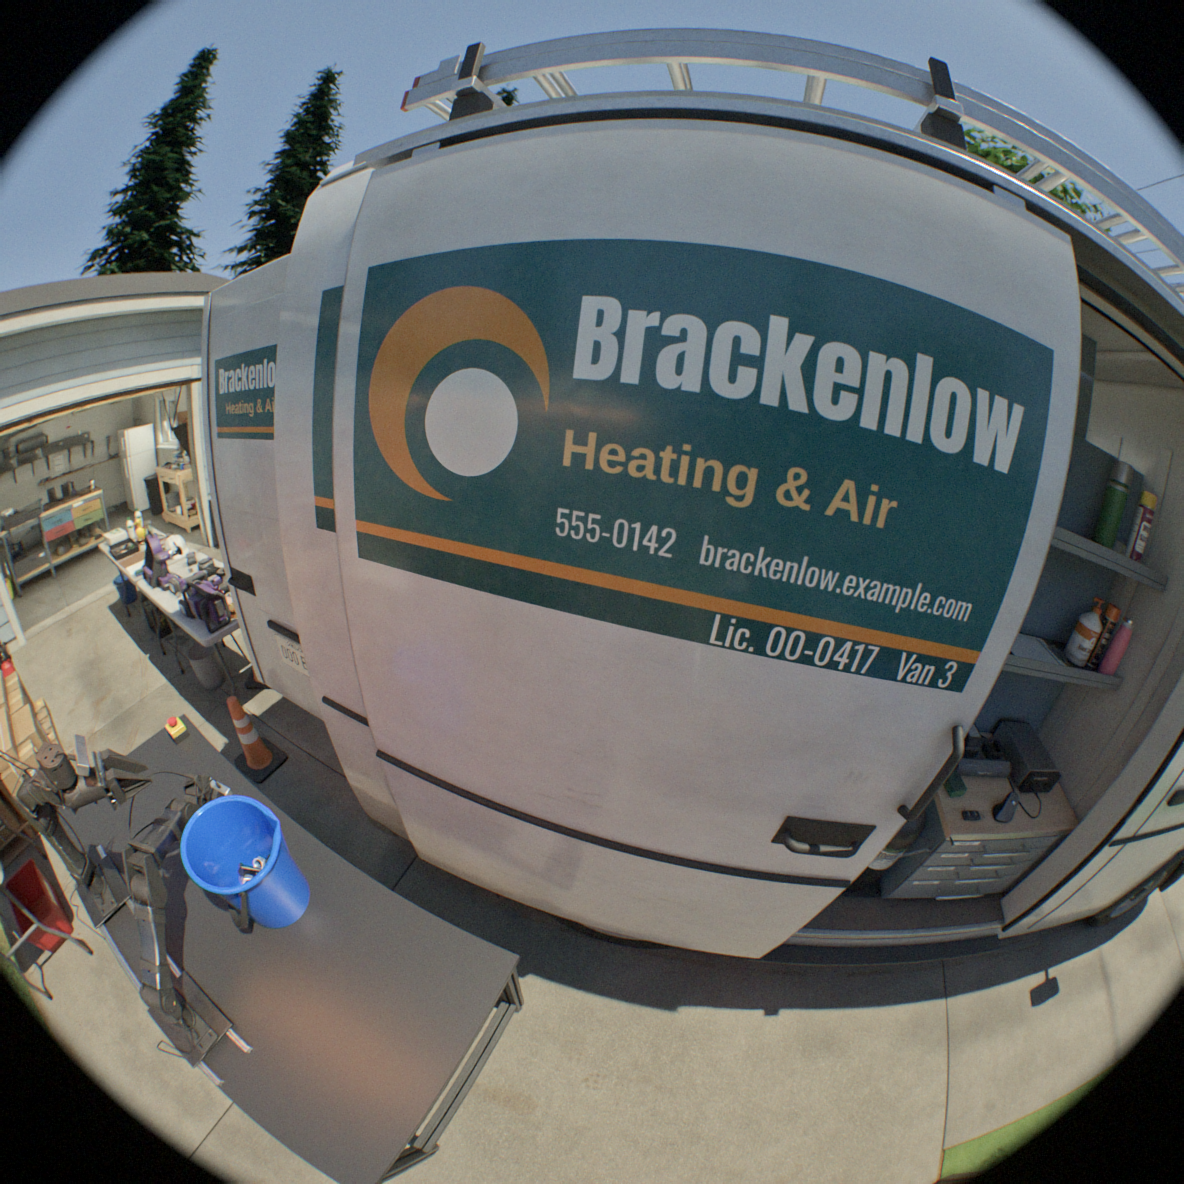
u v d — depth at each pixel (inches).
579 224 18.03
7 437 86.19
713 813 27.49
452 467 24.35
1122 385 27.84
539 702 28.16
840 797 24.13
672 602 23.16
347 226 24.04
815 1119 18.44
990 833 30.37
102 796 13.76
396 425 24.60
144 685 76.09
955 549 17.60
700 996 42.29
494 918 53.48
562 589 24.81
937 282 13.82
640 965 47.80
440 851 42.95
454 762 33.60
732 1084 27.40
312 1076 11.78
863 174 13.06
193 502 183.34
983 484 16.14
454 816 37.64
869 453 17.82
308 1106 8.77
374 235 20.89
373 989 22.03
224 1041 10.55
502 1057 31.48
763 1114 21.54
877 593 19.67
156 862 17.07
